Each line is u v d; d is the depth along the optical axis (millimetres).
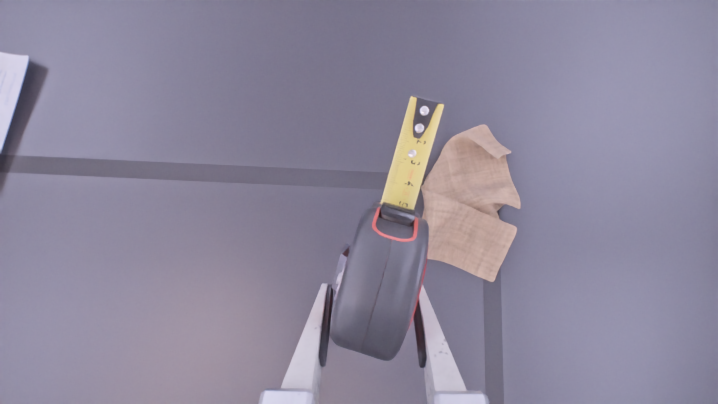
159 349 351
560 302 370
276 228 368
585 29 406
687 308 373
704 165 392
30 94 376
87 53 383
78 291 355
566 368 362
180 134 376
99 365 348
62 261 358
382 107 387
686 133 395
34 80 378
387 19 399
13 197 363
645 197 385
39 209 363
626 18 409
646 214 383
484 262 369
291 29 394
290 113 383
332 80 389
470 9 404
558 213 380
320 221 371
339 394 352
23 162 367
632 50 405
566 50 402
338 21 397
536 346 364
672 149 393
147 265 360
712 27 411
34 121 373
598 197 384
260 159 376
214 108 381
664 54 405
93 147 372
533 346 364
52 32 384
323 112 384
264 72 387
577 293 371
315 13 397
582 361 364
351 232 371
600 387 361
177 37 388
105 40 385
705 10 413
